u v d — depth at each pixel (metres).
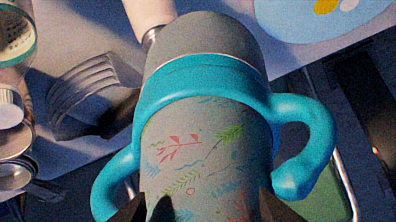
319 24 0.800
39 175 0.906
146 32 0.596
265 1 0.738
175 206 0.245
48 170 0.902
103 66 0.757
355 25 0.822
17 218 1.319
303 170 0.261
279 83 1.324
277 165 1.900
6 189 0.816
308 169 0.262
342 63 2.061
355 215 1.285
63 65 0.737
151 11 0.601
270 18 0.765
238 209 0.243
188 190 0.248
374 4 0.798
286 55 0.836
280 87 1.337
